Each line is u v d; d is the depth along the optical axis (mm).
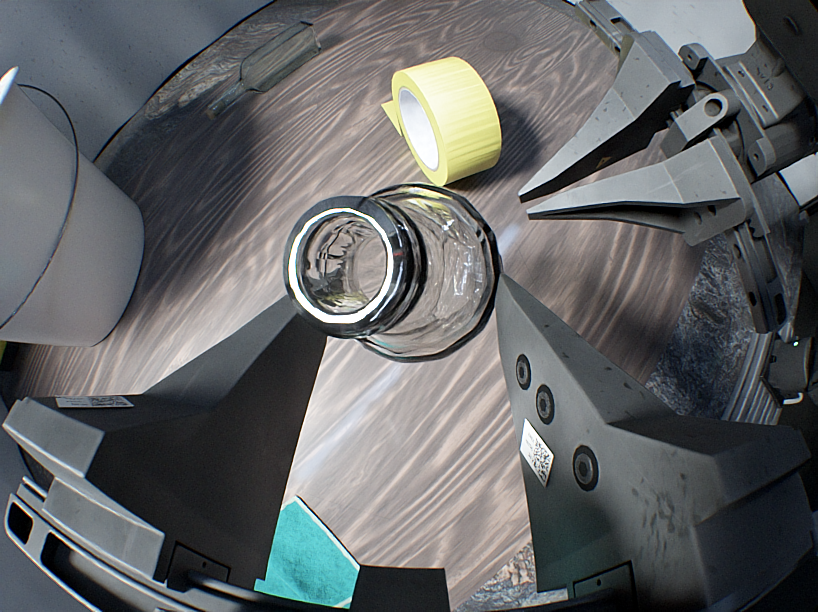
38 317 202
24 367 323
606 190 104
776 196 307
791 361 194
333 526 268
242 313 313
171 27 344
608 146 107
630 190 99
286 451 74
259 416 61
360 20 400
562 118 340
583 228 310
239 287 319
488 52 369
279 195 337
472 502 266
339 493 274
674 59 76
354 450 282
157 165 366
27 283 174
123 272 303
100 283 270
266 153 351
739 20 182
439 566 254
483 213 319
